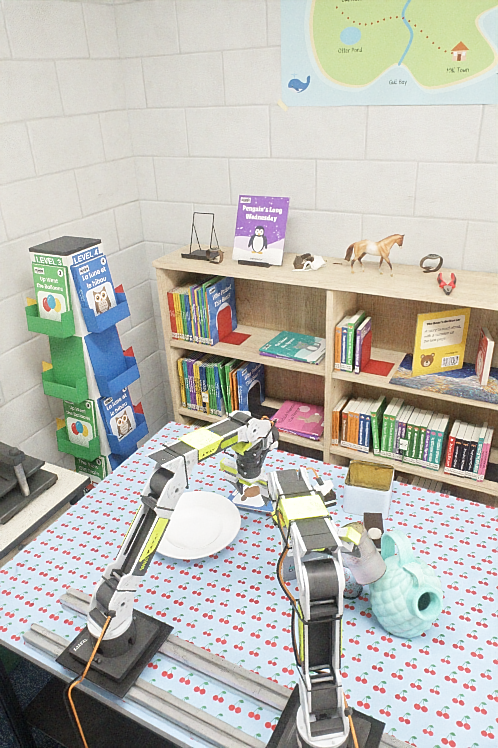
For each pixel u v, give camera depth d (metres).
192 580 1.453
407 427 2.217
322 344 2.424
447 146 1.976
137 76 2.422
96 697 1.205
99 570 1.498
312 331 2.538
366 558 1.181
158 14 2.257
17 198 2.096
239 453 1.362
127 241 2.688
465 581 1.408
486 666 1.205
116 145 2.502
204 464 1.888
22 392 2.292
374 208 2.193
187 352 2.739
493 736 1.077
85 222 2.425
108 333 2.100
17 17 1.953
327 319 2.143
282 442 2.917
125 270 2.715
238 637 1.298
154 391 3.119
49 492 1.824
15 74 1.990
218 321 2.505
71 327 1.937
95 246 1.963
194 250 2.531
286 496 1.012
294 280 2.122
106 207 2.520
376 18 1.902
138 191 2.686
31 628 1.299
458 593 1.377
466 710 1.124
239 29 2.134
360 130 2.090
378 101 2.013
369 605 1.359
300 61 2.079
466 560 1.468
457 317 2.101
